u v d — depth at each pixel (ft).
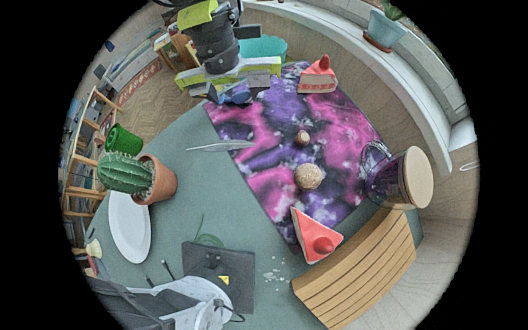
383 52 0.609
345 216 0.742
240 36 0.516
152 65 4.702
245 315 0.618
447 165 0.421
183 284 0.414
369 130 0.850
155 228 0.735
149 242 0.664
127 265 0.652
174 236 0.729
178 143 0.849
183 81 0.585
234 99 0.831
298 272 0.686
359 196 0.762
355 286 0.535
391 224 0.598
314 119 0.862
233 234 0.736
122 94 4.415
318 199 0.765
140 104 4.034
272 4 0.819
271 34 1.412
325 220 0.741
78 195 1.644
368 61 0.645
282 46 1.108
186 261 0.651
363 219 0.736
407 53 0.539
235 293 0.522
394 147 1.023
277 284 0.672
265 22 1.257
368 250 0.577
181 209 0.763
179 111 3.785
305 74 0.709
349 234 0.722
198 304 0.287
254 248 0.720
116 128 2.386
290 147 0.823
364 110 1.148
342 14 0.763
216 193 0.781
